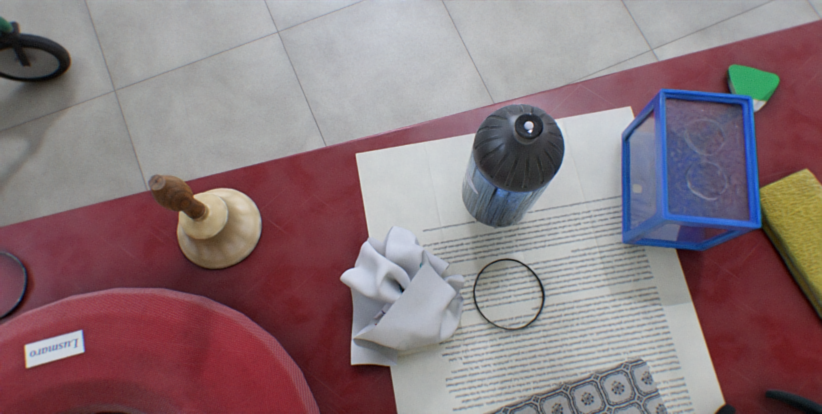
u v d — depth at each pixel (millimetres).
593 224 612
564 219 614
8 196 1520
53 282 597
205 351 511
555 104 651
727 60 665
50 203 1514
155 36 1649
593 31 1651
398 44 1642
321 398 565
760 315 586
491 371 571
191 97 1597
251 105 1590
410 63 1625
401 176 627
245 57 1631
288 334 582
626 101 651
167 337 514
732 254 603
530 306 588
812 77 659
